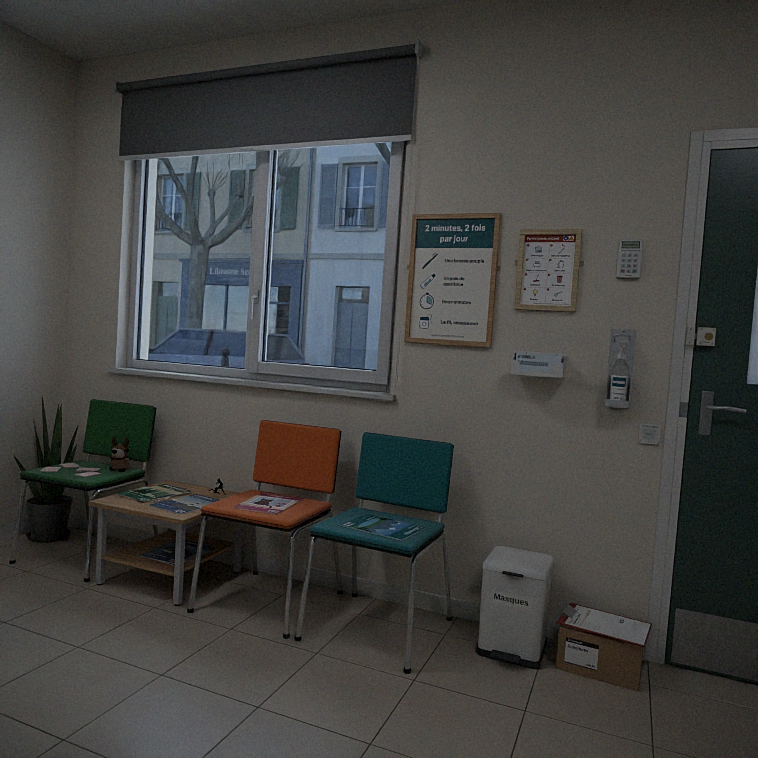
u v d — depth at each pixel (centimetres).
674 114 238.3
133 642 233.4
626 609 248.9
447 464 261.3
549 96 255.8
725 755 187.9
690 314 236.7
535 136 258.3
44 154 339.6
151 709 192.5
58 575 291.4
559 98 254.3
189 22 301.7
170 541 307.3
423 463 265.6
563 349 256.0
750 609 231.2
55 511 334.9
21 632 235.0
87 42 329.5
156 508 275.5
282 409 307.7
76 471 307.4
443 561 277.7
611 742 191.0
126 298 351.8
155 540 307.2
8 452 333.9
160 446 337.5
